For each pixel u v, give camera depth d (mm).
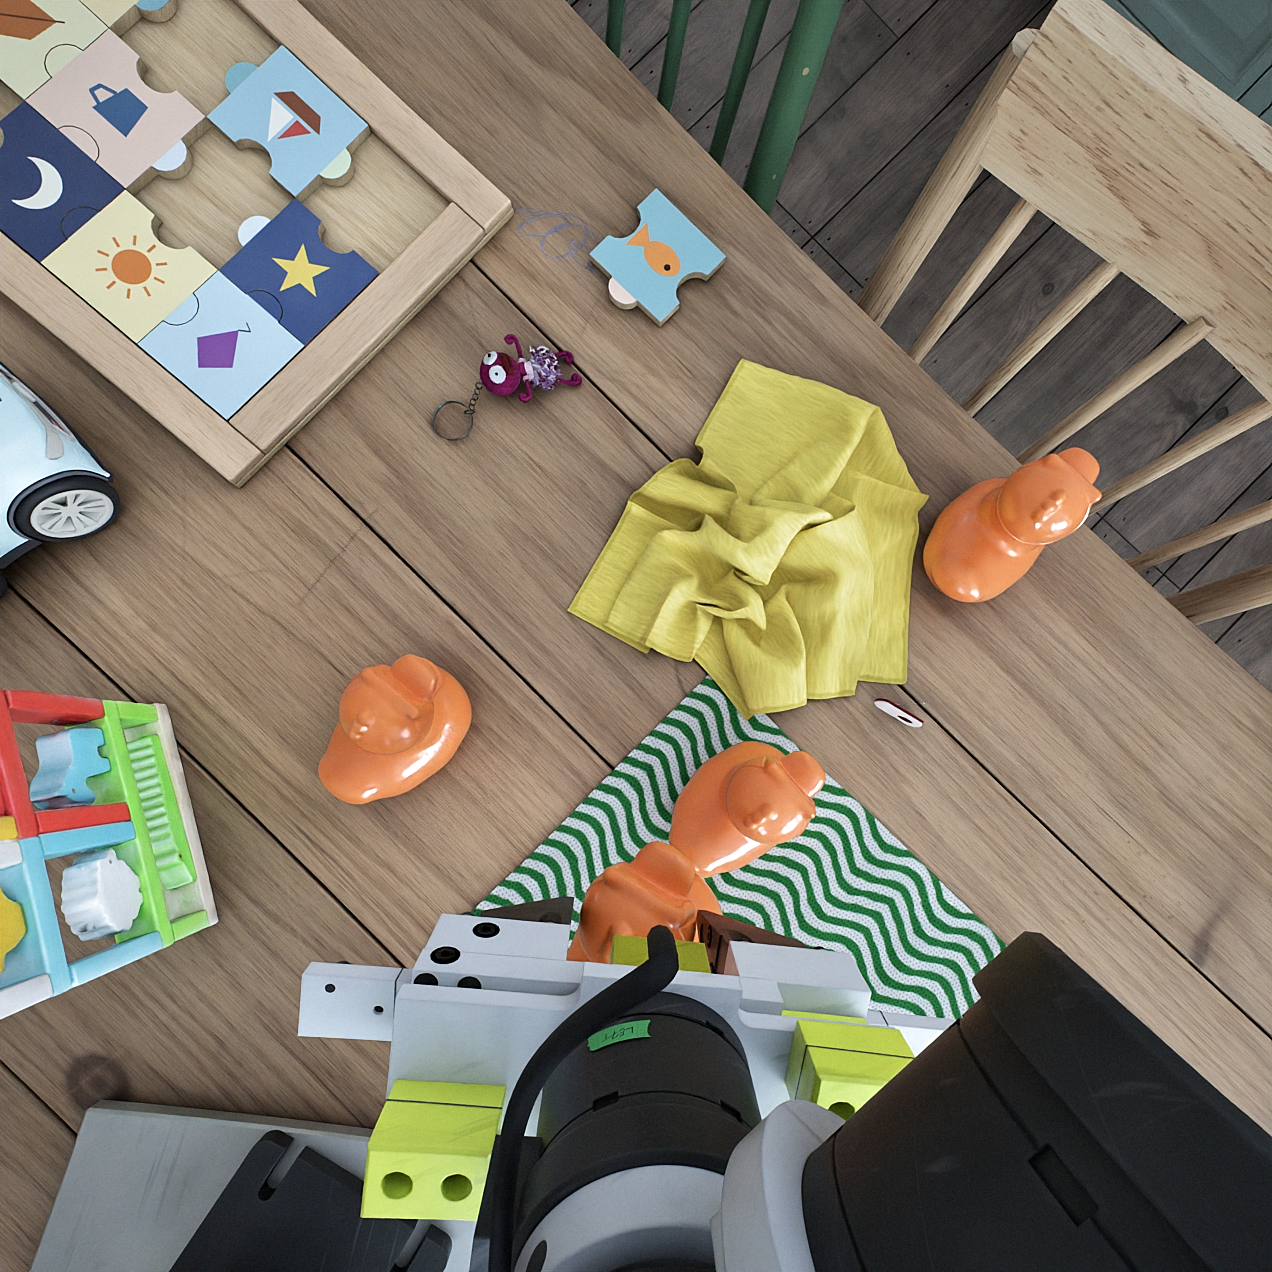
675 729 441
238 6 463
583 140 478
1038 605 468
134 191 445
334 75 456
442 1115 171
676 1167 129
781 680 427
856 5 1350
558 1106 156
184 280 438
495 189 457
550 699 439
